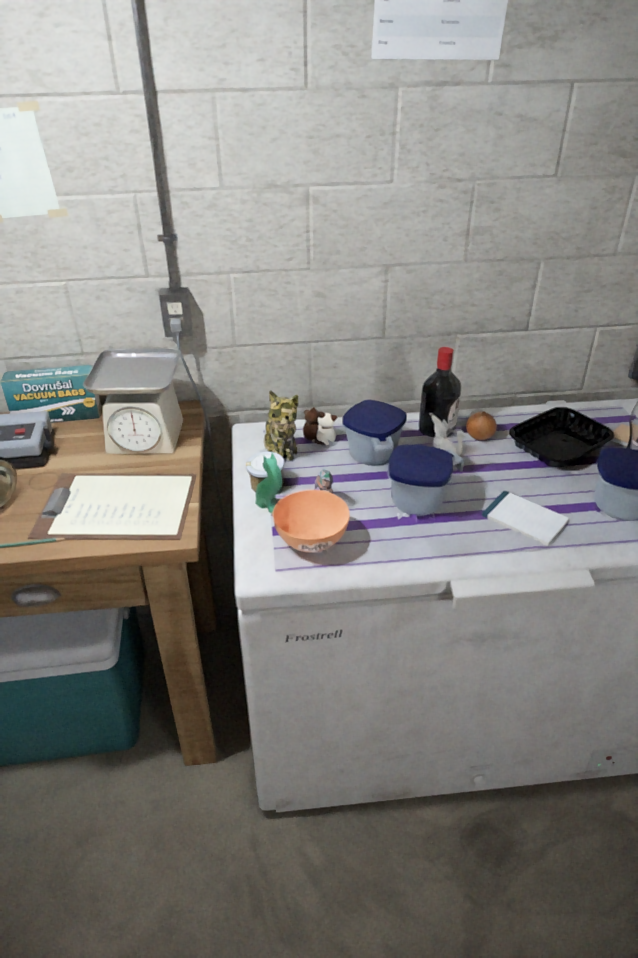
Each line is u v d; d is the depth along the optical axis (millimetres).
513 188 1666
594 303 1871
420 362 1923
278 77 1476
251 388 1915
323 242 1696
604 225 1745
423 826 1810
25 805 1865
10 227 1599
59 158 1524
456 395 1658
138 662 2123
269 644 1415
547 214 1713
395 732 1651
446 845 1770
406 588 1351
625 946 1586
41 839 1792
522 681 1583
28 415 1700
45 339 1768
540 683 1595
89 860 1749
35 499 1549
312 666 1471
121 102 1473
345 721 1603
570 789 1886
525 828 1803
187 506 1519
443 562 1375
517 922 1627
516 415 1812
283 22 1418
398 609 1393
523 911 1646
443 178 1635
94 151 1523
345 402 1974
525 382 1997
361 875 1714
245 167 1575
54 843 1783
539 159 1633
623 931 1610
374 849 1764
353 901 1667
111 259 1666
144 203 1599
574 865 1728
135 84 1455
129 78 1448
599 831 1795
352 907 1656
